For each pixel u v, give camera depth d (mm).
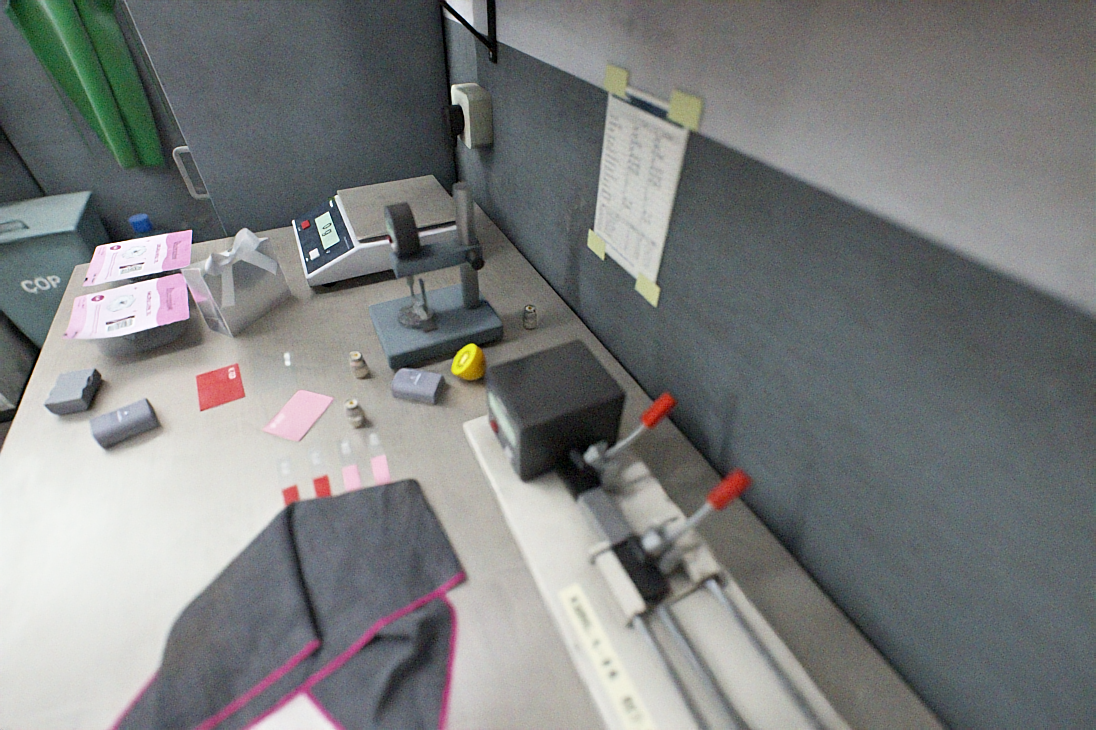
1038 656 296
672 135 452
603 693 351
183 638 392
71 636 403
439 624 404
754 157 381
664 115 454
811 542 437
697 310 490
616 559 404
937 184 277
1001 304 265
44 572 443
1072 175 227
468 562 451
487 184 937
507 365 485
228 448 546
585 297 700
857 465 373
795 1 320
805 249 363
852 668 388
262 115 878
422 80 951
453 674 384
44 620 413
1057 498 266
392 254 609
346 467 526
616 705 346
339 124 937
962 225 271
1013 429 276
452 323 665
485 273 813
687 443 553
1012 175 247
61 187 1840
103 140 1806
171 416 580
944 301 289
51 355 659
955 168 267
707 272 463
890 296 317
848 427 371
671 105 442
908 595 364
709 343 488
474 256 611
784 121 350
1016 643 305
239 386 616
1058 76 223
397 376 601
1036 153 236
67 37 1518
